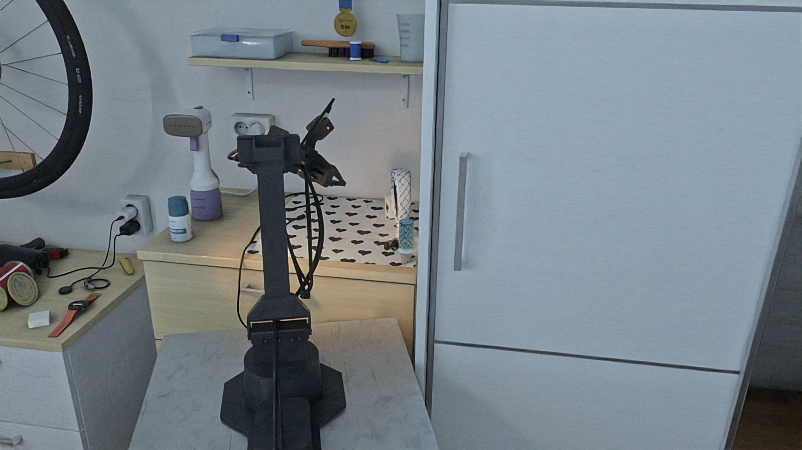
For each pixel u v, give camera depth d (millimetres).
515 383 1231
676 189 1040
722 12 932
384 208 1667
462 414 1279
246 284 1398
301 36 1628
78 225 1957
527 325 1179
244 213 1622
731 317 1109
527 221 1103
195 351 1208
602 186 1058
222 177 1815
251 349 1073
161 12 1663
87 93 1495
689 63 966
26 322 1565
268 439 913
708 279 1089
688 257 1080
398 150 1700
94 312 1614
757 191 1021
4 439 1639
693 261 1082
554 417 1246
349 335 1269
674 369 1165
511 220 1107
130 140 1818
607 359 1178
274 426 896
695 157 1016
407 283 1342
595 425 1238
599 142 1032
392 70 1453
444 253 1151
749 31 936
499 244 1127
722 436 1201
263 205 991
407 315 1368
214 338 1251
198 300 1442
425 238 1107
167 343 1232
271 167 983
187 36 1676
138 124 1795
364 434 1004
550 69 1001
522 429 1269
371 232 1519
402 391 1106
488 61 1012
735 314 1105
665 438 1223
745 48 946
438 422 1296
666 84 982
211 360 1182
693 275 1091
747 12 927
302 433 925
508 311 1175
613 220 1077
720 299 1100
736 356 1135
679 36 954
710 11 934
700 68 966
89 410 1616
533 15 976
